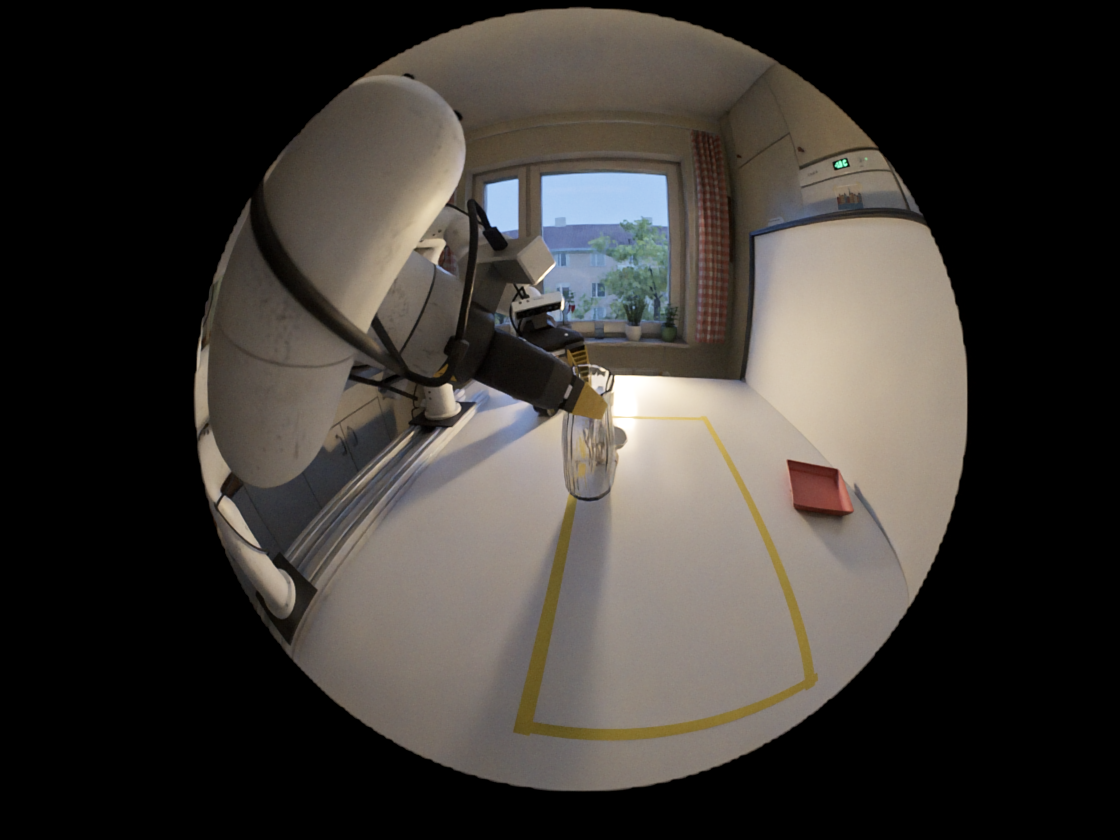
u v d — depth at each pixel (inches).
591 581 14.97
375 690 4.98
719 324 56.56
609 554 16.94
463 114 38.93
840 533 14.00
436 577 14.27
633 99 38.45
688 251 57.55
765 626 9.80
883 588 6.74
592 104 41.80
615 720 6.43
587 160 52.93
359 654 6.93
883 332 13.86
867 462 16.23
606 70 26.99
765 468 23.91
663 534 18.23
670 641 10.61
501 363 6.93
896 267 9.77
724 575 14.12
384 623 9.92
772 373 37.44
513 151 49.52
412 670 7.62
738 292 56.03
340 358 2.37
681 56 17.36
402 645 8.96
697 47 12.13
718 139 37.87
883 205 8.97
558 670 9.41
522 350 7.00
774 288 34.45
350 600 10.40
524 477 24.92
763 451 26.68
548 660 9.96
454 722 5.19
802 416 29.20
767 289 36.67
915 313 8.71
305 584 8.37
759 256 37.33
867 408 16.93
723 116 36.77
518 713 6.69
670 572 15.11
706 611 11.98
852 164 10.30
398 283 4.46
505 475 25.14
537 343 19.09
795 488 19.99
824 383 24.51
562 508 21.25
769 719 3.30
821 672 4.47
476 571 15.25
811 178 20.30
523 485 23.86
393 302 4.47
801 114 13.12
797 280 27.96
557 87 33.87
